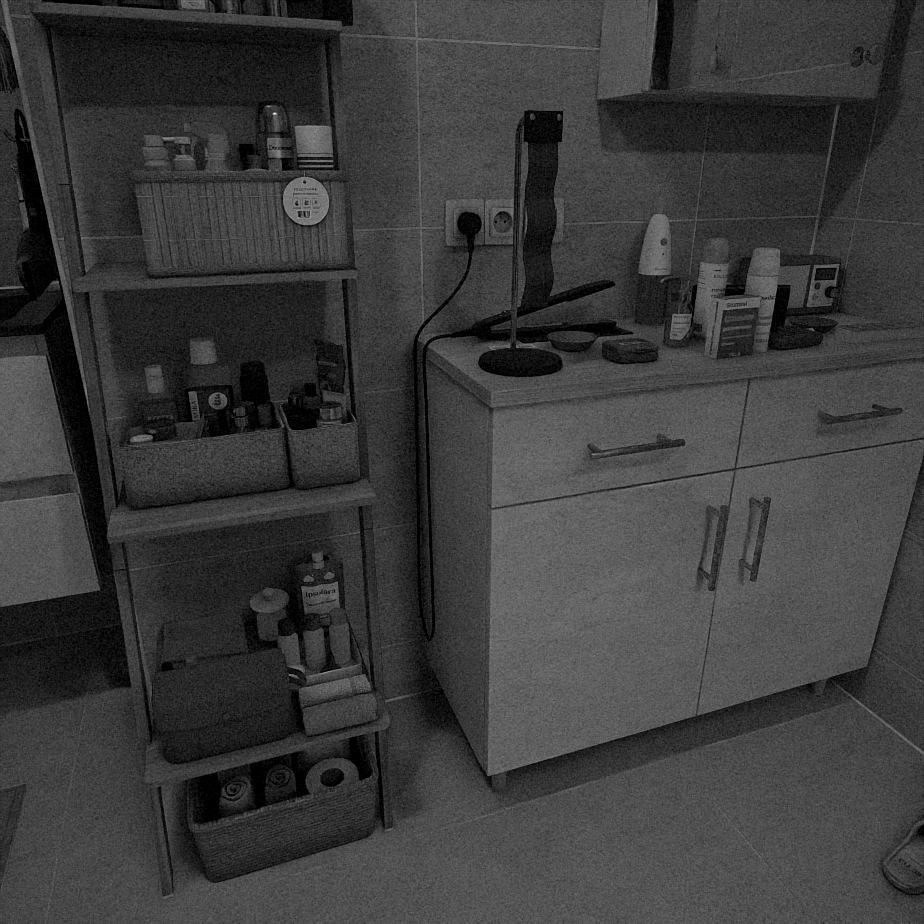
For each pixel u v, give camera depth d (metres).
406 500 1.500
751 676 1.485
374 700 1.198
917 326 1.316
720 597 1.364
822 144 1.531
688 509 1.253
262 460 1.108
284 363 1.309
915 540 1.475
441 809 1.393
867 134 1.455
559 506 1.155
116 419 1.245
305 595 1.356
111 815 1.382
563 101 1.309
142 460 1.045
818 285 1.508
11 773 1.478
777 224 1.566
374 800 1.309
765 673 1.497
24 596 1.393
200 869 1.275
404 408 1.423
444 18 1.192
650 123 1.382
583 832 1.345
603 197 1.404
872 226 1.472
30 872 1.270
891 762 1.502
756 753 1.525
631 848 1.313
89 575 1.422
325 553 1.480
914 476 1.430
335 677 1.278
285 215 1.015
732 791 1.433
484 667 1.251
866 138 1.458
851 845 1.318
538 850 1.310
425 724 1.606
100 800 1.414
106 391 1.223
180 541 1.364
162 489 1.071
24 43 1.018
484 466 1.112
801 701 1.673
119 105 1.083
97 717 1.628
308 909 1.206
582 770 1.483
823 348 1.259
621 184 1.407
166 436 1.092
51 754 1.525
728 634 1.411
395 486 1.479
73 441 1.379
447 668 1.486
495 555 1.146
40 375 1.263
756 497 1.300
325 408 1.111
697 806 1.399
